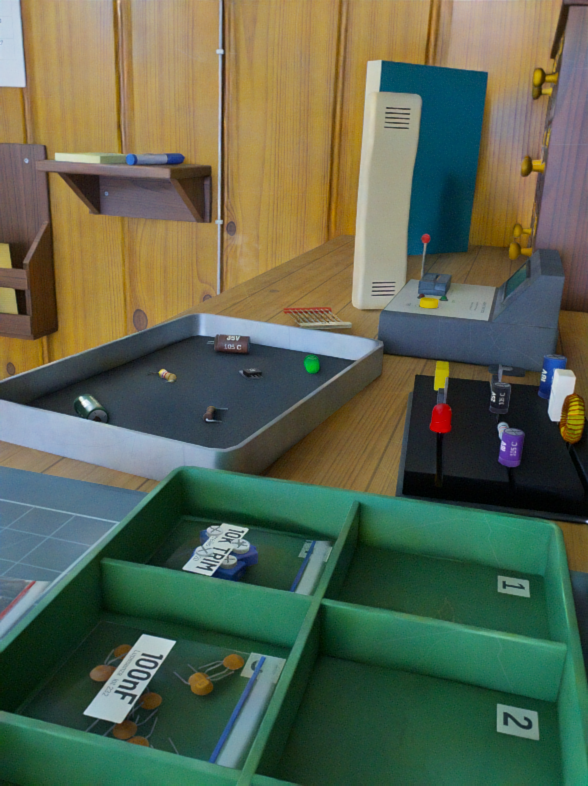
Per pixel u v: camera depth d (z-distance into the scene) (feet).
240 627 0.770
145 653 0.703
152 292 4.701
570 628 0.695
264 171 4.258
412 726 0.669
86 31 4.308
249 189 4.316
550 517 1.083
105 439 1.177
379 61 3.118
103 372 1.605
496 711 0.690
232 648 0.760
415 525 0.933
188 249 4.541
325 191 4.193
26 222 4.770
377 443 1.335
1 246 4.614
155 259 4.625
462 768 0.626
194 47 4.157
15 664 0.657
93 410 1.283
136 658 0.696
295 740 0.648
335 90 4.020
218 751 0.617
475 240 4.040
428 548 0.939
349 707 0.688
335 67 3.978
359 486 1.168
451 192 3.524
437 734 0.661
